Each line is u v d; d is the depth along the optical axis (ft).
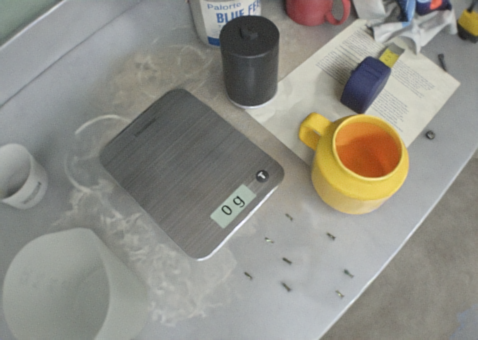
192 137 1.721
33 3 1.720
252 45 1.459
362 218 1.598
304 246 1.560
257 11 1.848
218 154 1.681
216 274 1.526
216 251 1.565
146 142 1.720
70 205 1.668
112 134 1.813
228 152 1.683
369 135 1.637
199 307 1.472
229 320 1.447
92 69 1.991
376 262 1.517
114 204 1.664
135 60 1.999
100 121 1.847
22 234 1.615
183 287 1.507
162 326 1.443
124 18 2.144
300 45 1.996
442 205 4.548
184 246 1.518
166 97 1.817
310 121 1.503
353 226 1.585
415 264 4.266
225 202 1.588
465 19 1.890
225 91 1.804
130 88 1.922
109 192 1.689
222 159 1.670
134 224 1.623
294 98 1.851
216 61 1.969
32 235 1.612
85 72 1.986
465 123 1.771
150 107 1.867
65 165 1.754
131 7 2.182
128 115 1.854
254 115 1.819
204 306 1.473
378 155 1.679
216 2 1.656
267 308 1.462
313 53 1.971
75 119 1.860
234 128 1.732
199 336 1.424
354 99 1.702
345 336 3.975
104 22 2.106
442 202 4.565
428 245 4.350
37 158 1.777
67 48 2.031
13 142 1.823
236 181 1.626
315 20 2.004
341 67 1.922
